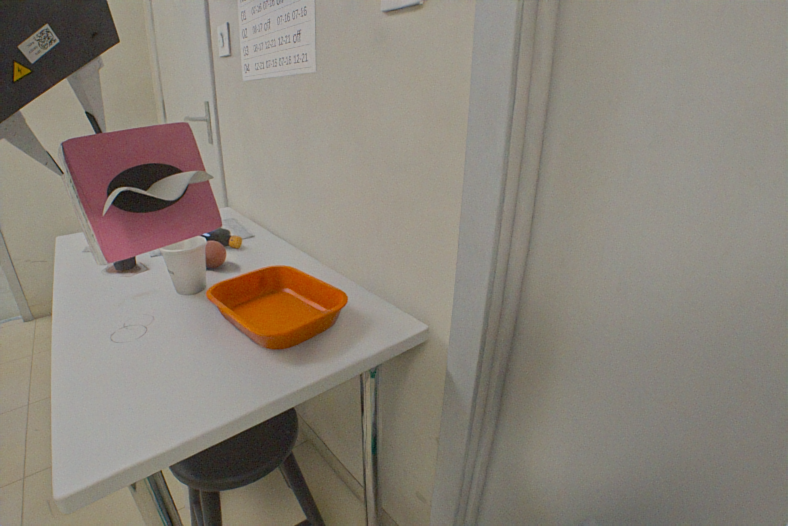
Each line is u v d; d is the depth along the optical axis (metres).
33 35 0.209
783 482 0.351
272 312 0.637
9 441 1.136
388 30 0.552
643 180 0.400
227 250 0.902
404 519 0.885
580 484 0.550
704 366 0.391
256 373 0.496
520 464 0.636
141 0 1.748
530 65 0.432
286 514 1.004
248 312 0.633
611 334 0.468
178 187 0.312
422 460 0.758
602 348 0.481
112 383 0.456
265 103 0.915
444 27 0.478
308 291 0.679
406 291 0.667
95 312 0.612
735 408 0.375
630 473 0.484
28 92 0.225
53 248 1.811
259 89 0.924
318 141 0.768
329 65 0.683
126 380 0.464
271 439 0.725
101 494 0.336
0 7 0.184
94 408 0.415
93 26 0.243
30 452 1.107
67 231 1.834
